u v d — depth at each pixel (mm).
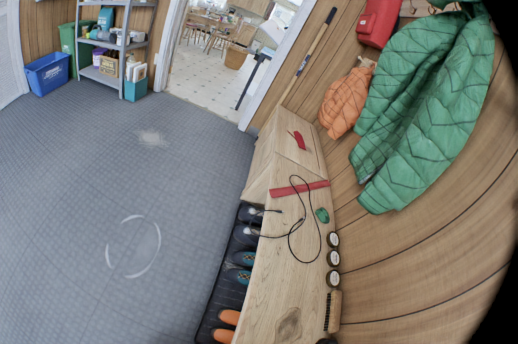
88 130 1022
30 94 955
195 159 1212
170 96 1625
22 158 647
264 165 937
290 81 1170
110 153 987
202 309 620
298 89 1214
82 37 985
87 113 1113
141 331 453
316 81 1118
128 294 552
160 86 1569
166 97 1592
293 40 966
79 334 305
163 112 1427
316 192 738
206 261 794
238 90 2270
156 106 1450
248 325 311
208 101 1792
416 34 198
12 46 487
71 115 1036
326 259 512
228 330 534
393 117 403
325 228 612
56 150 818
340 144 858
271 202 609
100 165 907
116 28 1122
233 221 1001
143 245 735
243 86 2444
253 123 1556
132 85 1262
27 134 751
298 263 475
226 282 745
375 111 457
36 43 749
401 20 389
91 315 404
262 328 310
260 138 1399
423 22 150
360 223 504
